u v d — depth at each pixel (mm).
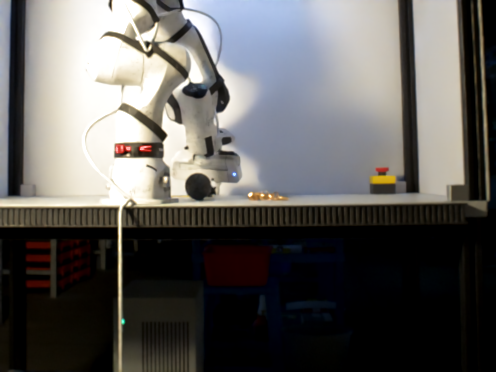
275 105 2723
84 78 2768
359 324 4699
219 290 2875
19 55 2748
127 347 2119
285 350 2914
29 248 6083
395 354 3895
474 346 1850
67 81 2770
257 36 2752
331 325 3035
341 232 1886
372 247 9500
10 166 2708
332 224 1849
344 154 2693
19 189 2698
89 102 2758
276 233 1894
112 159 2733
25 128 2760
